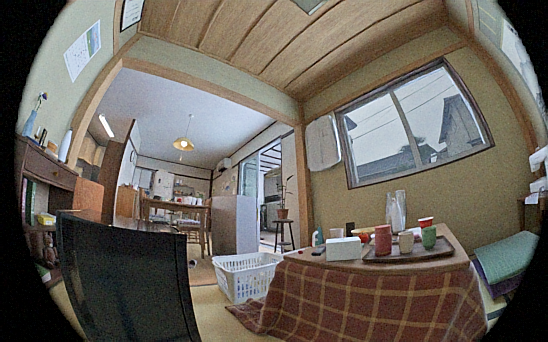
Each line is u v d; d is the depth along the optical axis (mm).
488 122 491
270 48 1530
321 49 1533
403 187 1143
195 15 970
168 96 2032
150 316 191
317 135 2008
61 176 245
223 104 2442
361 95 1649
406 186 1122
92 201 715
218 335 356
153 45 1015
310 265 572
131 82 1507
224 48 1459
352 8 967
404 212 820
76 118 447
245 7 1006
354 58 1606
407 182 1122
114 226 237
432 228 400
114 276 175
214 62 1535
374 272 371
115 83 1374
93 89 561
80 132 504
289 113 2178
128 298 173
